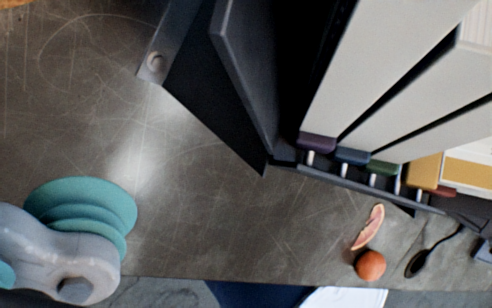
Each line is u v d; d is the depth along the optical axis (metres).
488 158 0.387
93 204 0.130
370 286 0.854
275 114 0.246
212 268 0.594
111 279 0.124
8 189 0.401
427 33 0.113
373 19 0.113
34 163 0.403
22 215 0.113
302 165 0.291
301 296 1.283
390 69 0.145
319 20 0.307
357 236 0.745
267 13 0.145
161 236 0.522
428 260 0.932
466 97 0.155
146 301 2.046
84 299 0.124
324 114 0.230
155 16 0.397
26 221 0.113
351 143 0.297
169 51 0.416
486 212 0.449
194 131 0.476
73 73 0.384
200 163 0.501
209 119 0.364
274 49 0.182
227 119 0.348
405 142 0.255
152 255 0.528
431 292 3.787
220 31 0.094
